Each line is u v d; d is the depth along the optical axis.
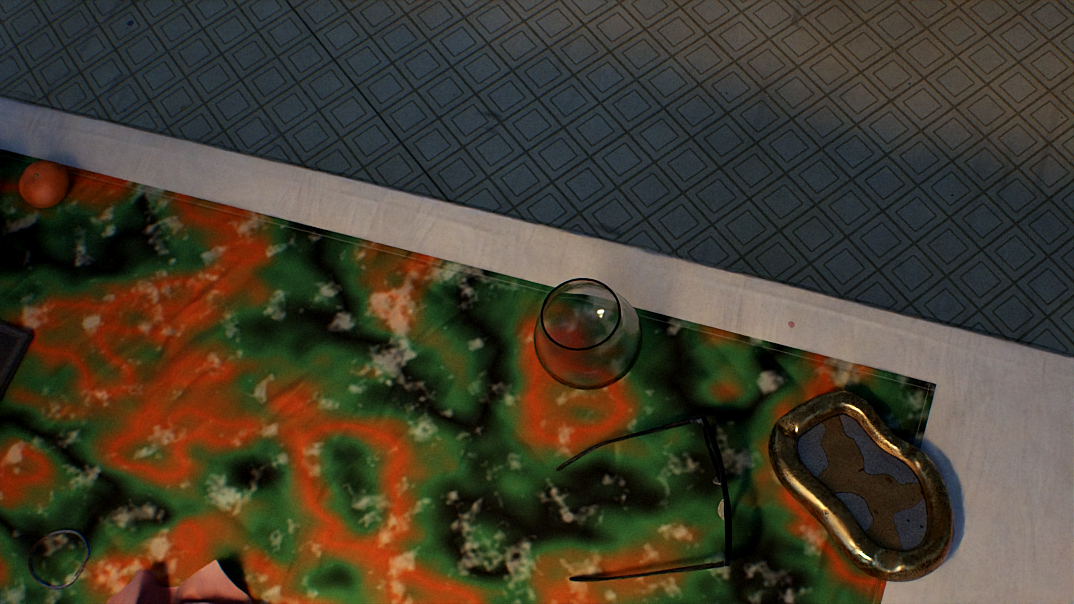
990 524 1.152
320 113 2.202
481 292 1.243
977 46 2.238
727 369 1.210
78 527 1.156
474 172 2.151
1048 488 1.164
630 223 2.110
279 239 1.268
